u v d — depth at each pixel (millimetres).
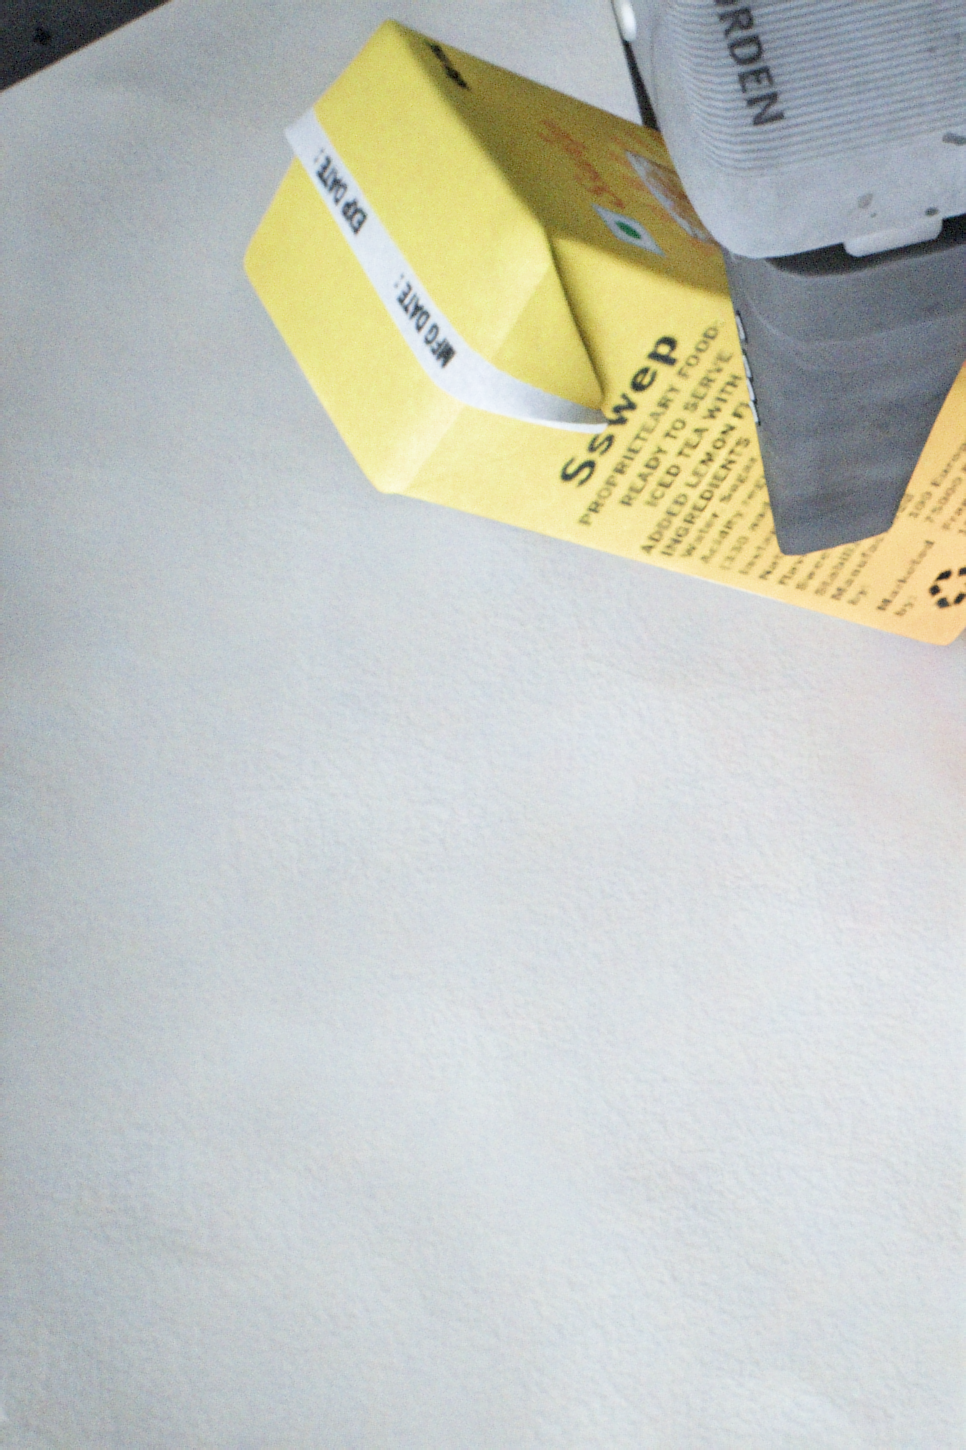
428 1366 549
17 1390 547
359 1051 574
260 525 619
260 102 662
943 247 303
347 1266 557
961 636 611
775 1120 569
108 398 631
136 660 607
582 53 668
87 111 661
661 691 605
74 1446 543
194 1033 575
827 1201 562
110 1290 554
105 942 582
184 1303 553
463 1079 571
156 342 637
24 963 580
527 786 596
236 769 597
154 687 604
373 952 582
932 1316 554
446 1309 553
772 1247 559
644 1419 546
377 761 598
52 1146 565
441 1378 548
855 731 602
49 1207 561
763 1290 555
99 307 640
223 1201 561
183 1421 545
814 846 592
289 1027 575
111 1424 544
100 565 615
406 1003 578
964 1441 545
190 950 582
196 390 632
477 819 593
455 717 602
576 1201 562
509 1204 562
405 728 601
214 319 640
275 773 597
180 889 587
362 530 619
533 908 586
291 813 593
